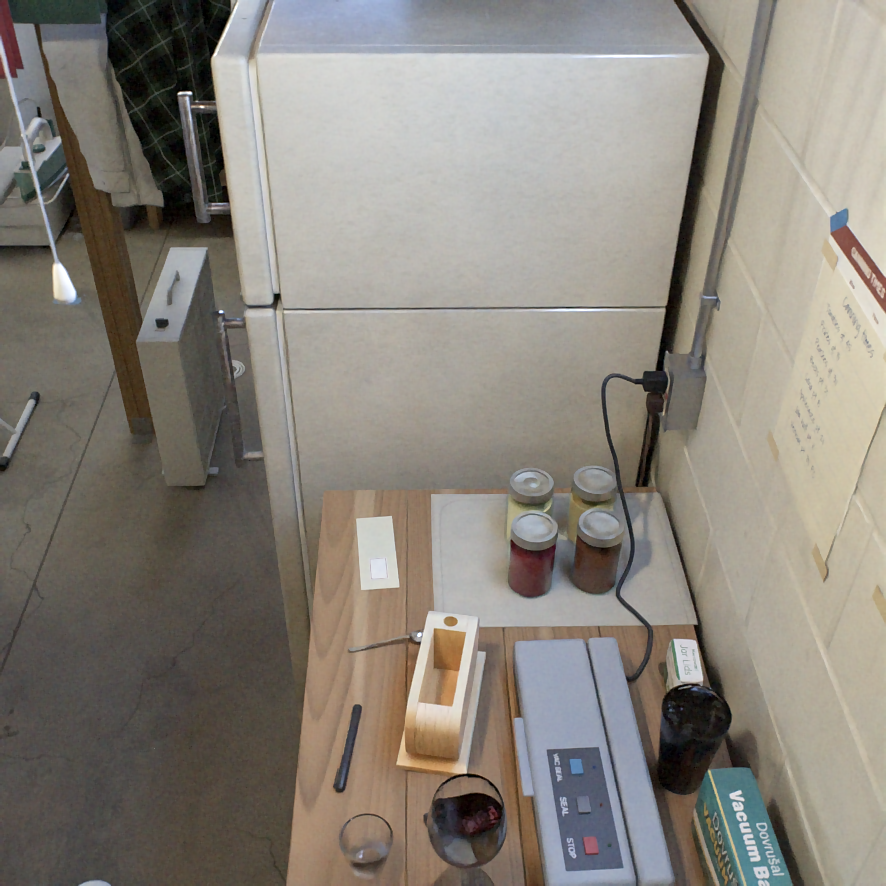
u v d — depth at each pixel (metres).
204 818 2.300
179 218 4.517
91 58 2.346
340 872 1.309
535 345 1.763
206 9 2.782
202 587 2.836
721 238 1.489
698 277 1.659
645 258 1.661
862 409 1.048
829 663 1.152
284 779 2.378
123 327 3.089
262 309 1.715
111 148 2.487
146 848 2.244
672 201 1.599
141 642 2.685
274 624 2.737
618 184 1.578
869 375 1.031
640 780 1.334
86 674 2.604
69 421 3.400
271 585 2.844
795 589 1.247
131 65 2.394
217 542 2.972
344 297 1.693
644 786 1.327
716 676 1.582
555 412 1.857
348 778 1.413
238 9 1.606
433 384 1.810
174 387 2.902
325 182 1.564
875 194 1.019
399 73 1.461
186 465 3.086
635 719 1.410
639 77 1.474
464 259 1.654
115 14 2.316
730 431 1.500
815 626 1.193
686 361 1.649
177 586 2.838
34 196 2.706
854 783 1.080
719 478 1.555
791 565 1.268
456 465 1.931
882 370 1.002
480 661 1.558
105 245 2.914
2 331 3.812
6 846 2.244
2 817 2.298
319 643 1.595
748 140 1.410
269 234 1.630
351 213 1.597
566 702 1.427
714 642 1.592
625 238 1.637
